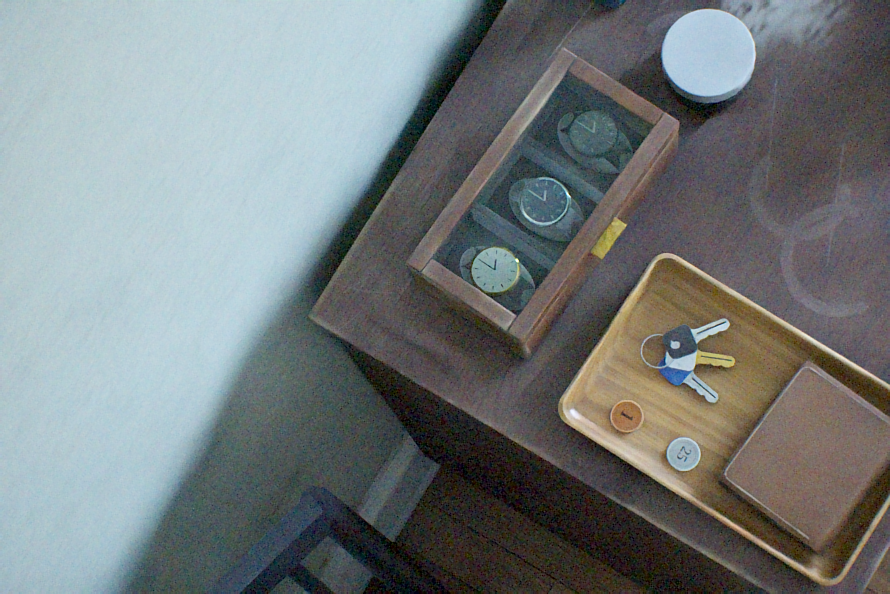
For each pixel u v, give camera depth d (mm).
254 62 1318
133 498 1557
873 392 1566
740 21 1611
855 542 1538
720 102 1620
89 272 1255
